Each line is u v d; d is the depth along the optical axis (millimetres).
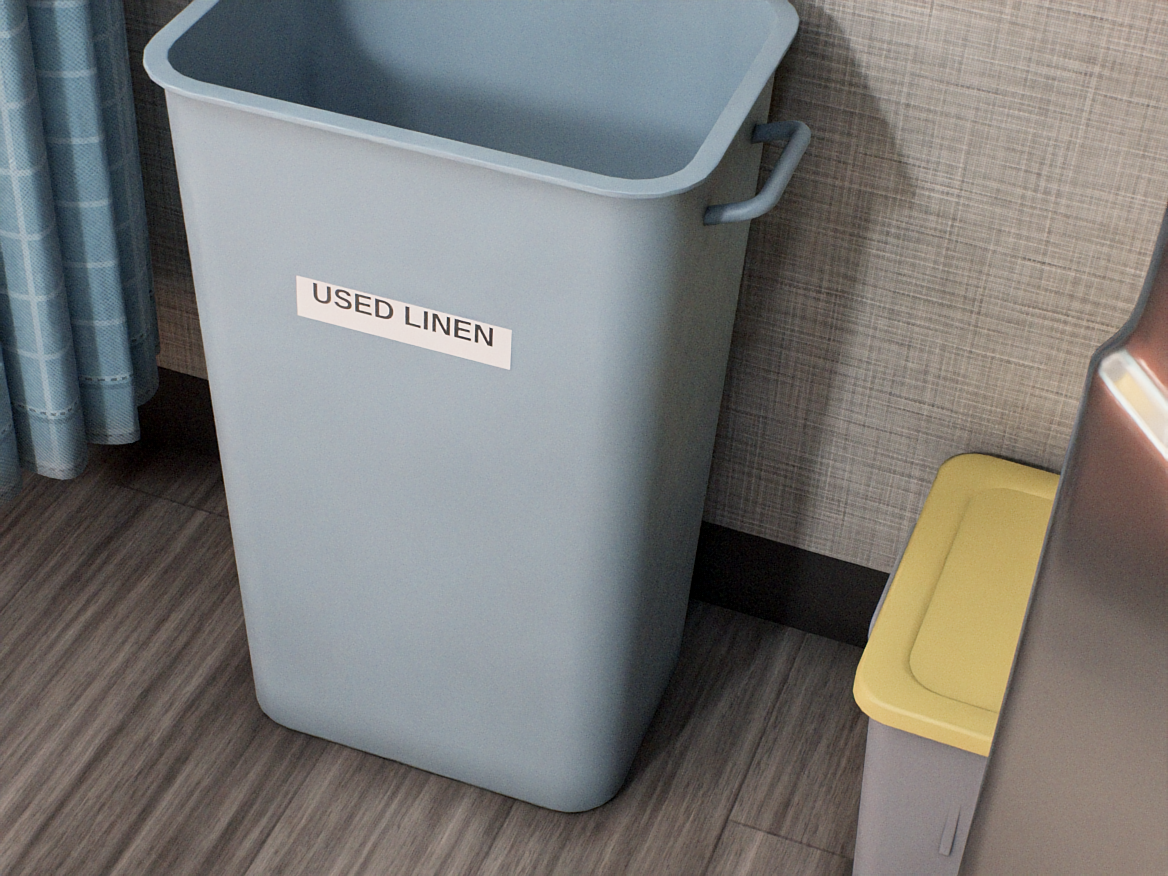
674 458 1310
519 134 1397
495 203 1135
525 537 1298
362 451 1300
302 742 1513
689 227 1146
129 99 1445
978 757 1261
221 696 1545
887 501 1522
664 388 1217
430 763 1485
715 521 1597
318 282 1219
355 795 1477
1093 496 234
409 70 1397
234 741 1511
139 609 1612
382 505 1326
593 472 1243
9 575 1635
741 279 1448
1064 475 241
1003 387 1423
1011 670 263
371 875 1422
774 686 1583
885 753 1293
